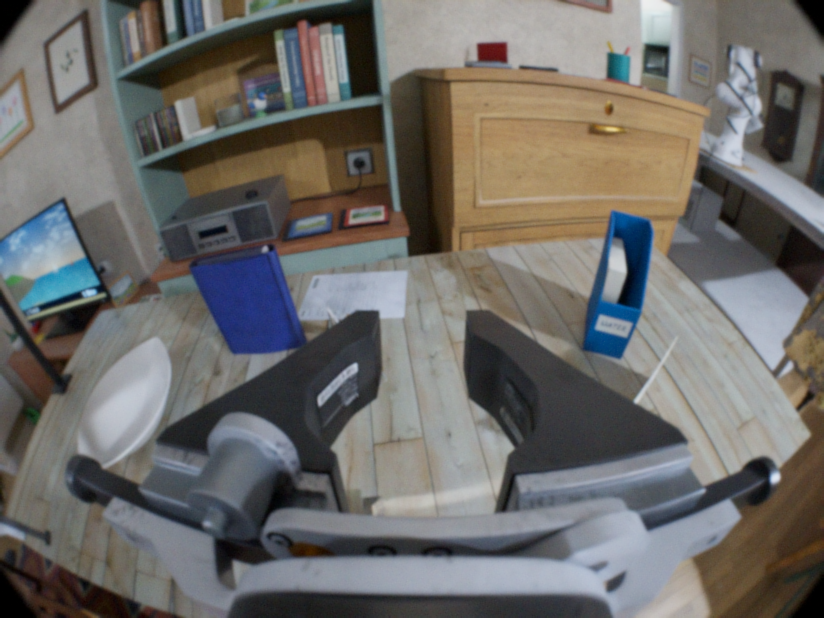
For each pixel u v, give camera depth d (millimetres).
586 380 80
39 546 208
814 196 936
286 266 925
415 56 928
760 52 1207
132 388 478
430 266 745
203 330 632
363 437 441
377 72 854
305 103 783
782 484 698
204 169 1024
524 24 868
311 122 1006
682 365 471
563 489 51
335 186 1168
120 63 545
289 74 731
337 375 96
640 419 63
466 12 835
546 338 557
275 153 1050
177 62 737
